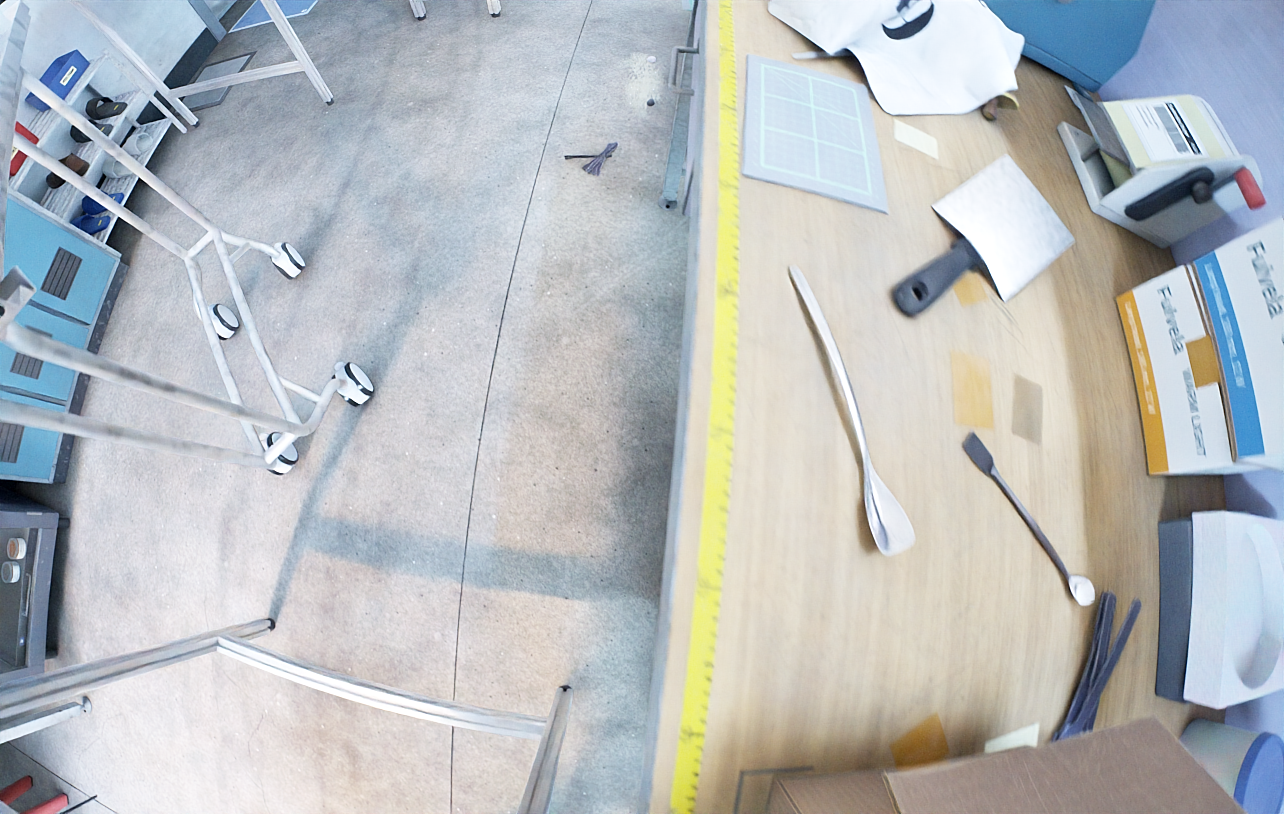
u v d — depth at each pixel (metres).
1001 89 0.336
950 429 0.292
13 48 0.227
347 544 0.979
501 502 1.032
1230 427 0.210
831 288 0.311
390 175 1.231
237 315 1.096
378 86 1.333
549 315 1.145
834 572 0.265
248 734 0.821
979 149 0.369
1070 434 0.299
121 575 0.875
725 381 0.289
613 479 1.060
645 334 1.147
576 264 1.183
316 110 1.300
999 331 0.315
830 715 0.242
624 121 1.319
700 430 0.281
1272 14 0.188
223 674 0.855
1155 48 0.338
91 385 1.001
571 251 1.192
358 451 1.034
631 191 1.250
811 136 0.343
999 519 0.278
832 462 0.281
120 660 0.457
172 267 1.122
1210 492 0.298
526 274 1.169
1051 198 0.365
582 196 1.237
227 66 1.374
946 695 0.246
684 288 1.184
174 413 1.011
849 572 0.265
